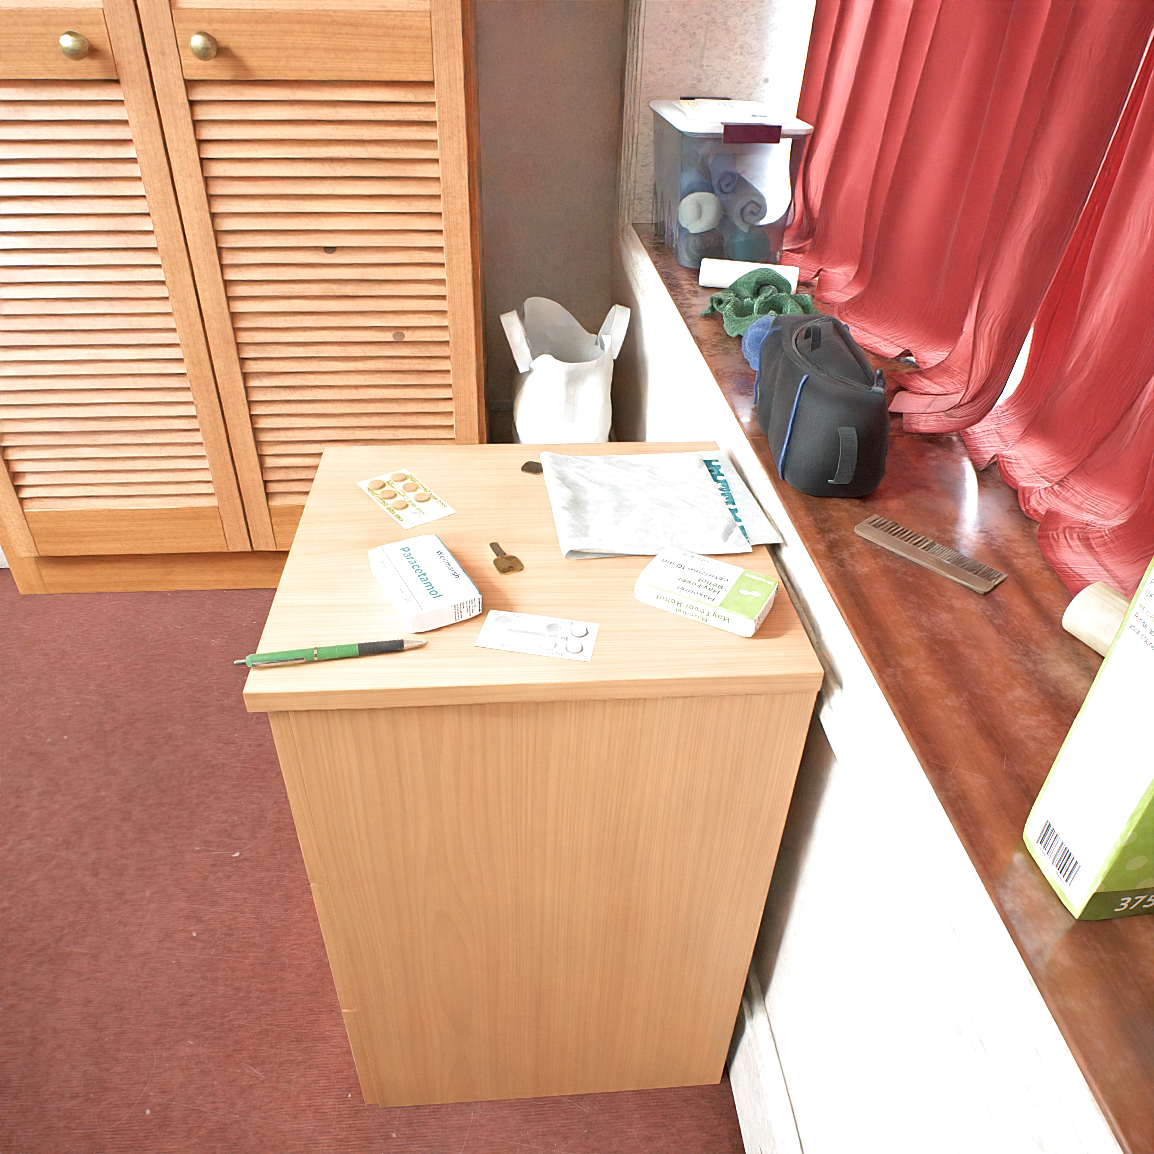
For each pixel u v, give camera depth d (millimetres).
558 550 790
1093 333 825
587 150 1924
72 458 1617
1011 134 995
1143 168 739
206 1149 967
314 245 1428
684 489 879
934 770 560
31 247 1393
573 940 845
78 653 1652
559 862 774
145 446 1613
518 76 1831
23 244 1391
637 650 678
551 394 1560
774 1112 885
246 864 1278
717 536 808
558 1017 924
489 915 811
